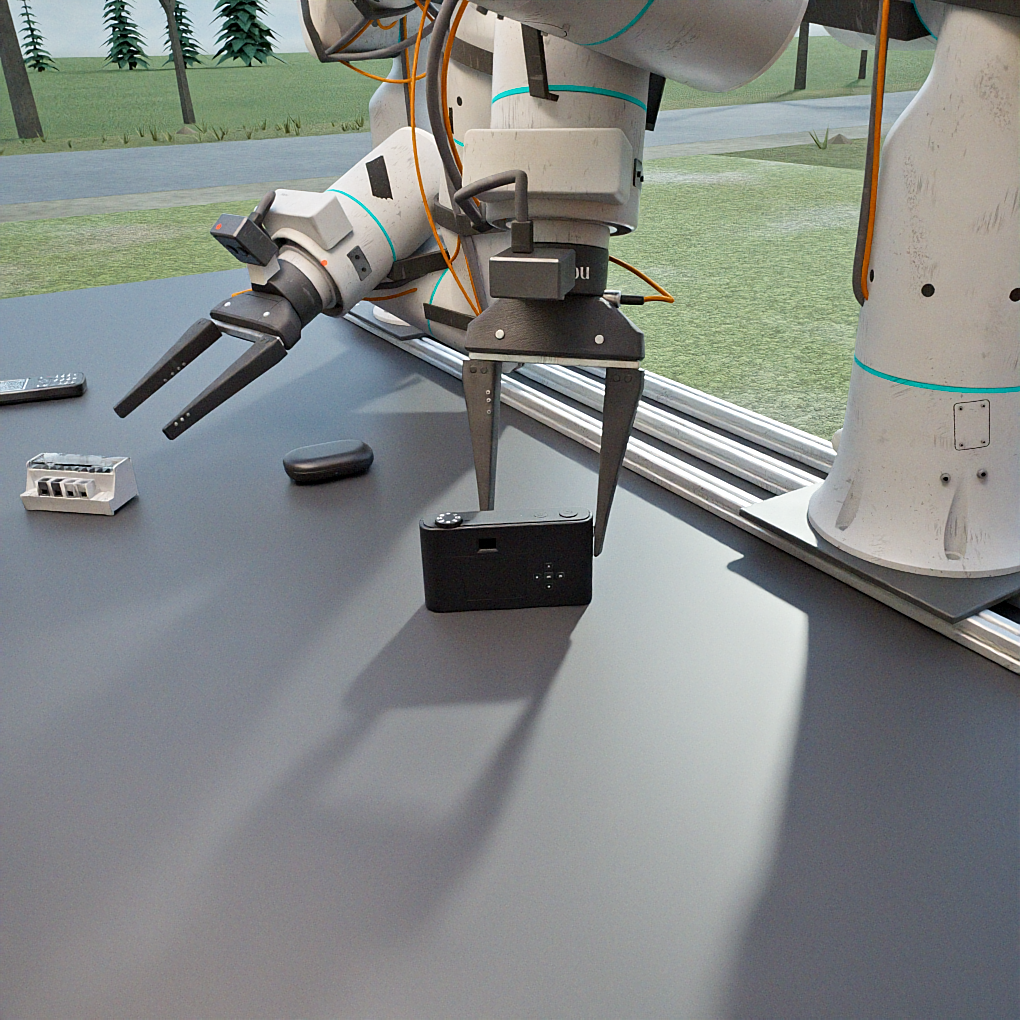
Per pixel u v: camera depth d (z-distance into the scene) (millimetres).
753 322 4562
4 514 805
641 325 4570
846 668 578
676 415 976
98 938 417
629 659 592
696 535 738
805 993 384
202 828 473
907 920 414
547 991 387
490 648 607
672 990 386
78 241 7001
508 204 584
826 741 519
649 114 621
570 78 560
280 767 512
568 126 564
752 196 8168
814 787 488
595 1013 378
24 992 395
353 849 458
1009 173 531
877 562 637
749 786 489
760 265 5697
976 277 557
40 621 651
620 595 661
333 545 739
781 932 410
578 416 926
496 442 654
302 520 780
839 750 512
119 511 805
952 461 605
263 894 435
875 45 567
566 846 456
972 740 517
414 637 621
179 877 446
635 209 599
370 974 396
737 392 3666
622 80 569
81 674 594
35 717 557
